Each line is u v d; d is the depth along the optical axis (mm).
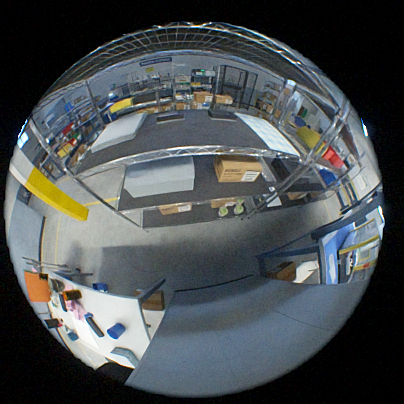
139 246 1165
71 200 937
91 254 1052
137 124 359
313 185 847
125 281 977
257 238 1241
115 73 1451
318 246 361
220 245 1206
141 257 1115
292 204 1236
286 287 451
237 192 728
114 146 334
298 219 1359
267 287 583
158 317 826
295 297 299
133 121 378
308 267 1018
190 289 977
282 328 154
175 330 311
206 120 419
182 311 516
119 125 373
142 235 1221
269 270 1067
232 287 823
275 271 945
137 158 673
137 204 669
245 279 948
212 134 358
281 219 1353
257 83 2718
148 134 357
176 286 1006
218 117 417
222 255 1159
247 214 1154
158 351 156
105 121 2716
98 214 1298
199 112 472
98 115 343
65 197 821
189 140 334
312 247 407
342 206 1347
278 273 876
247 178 731
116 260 1070
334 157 412
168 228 1270
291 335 94
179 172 618
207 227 1289
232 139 352
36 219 797
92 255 1049
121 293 904
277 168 820
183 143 325
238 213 1118
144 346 229
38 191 358
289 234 1257
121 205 663
